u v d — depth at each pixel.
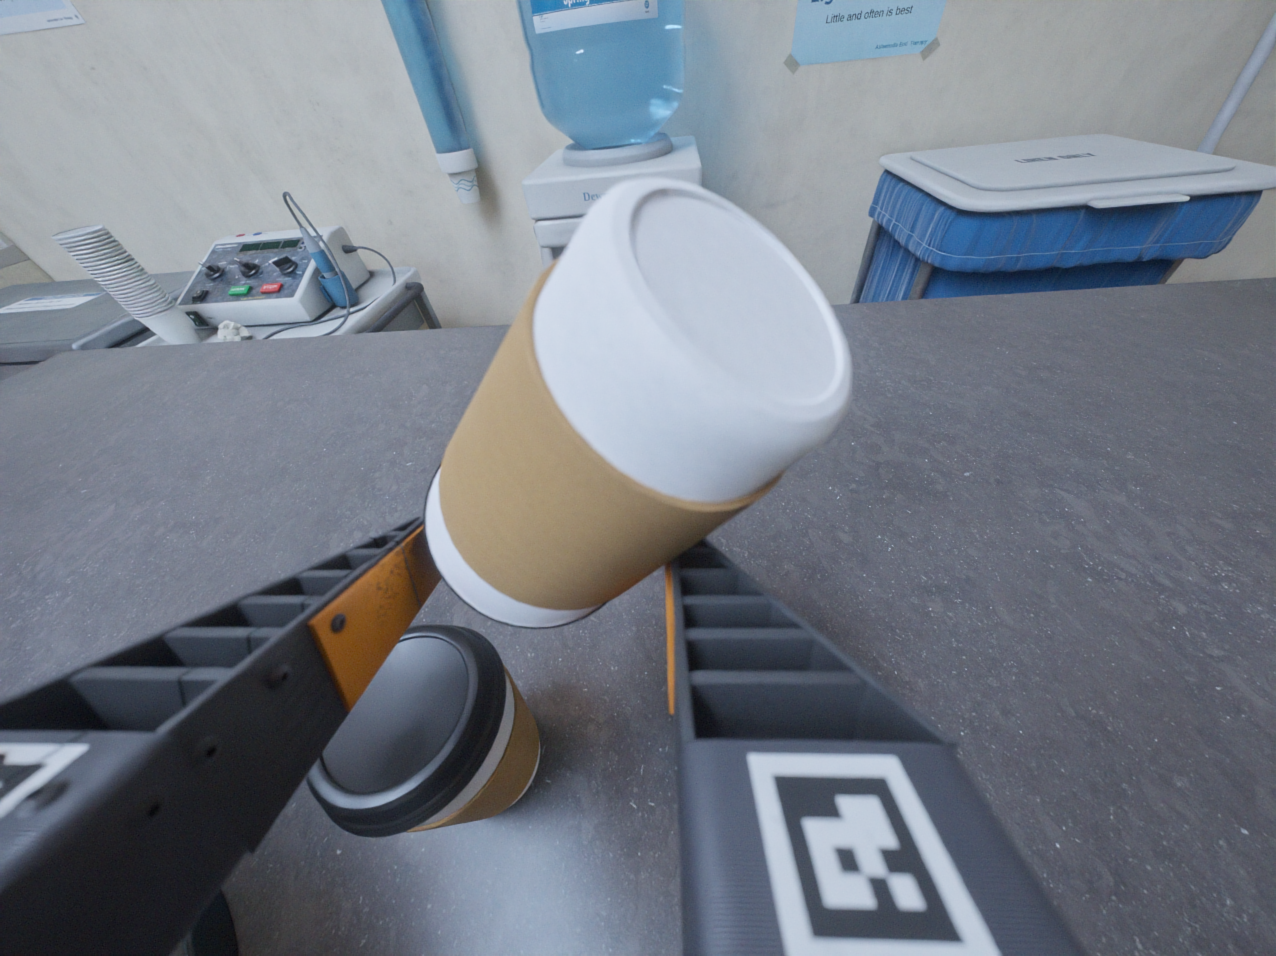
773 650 0.072
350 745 0.134
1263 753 0.192
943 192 0.686
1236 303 0.457
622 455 0.050
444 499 0.089
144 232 1.156
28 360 0.820
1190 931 0.158
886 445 0.352
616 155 0.701
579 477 0.054
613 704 0.230
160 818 0.055
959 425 0.361
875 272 0.999
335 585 0.093
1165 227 0.635
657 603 0.270
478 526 0.078
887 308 0.520
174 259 1.206
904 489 0.318
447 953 0.171
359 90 0.911
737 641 0.071
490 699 0.145
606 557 0.068
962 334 0.463
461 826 0.199
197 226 1.136
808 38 0.817
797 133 0.924
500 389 0.061
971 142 0.919
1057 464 0.321
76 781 0.050
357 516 0.349
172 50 0.881
